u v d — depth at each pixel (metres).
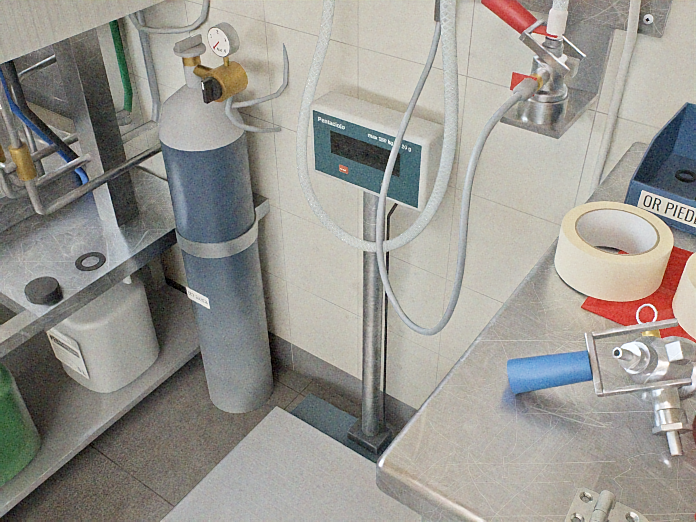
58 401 1.631
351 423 1.623
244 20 1.292
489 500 0.544
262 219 1.573
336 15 1.165
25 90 1.811
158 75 1.524
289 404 1.745
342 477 1.476
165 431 1.686
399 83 1.162
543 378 0.599
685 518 0.530
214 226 1.378
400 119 1.082
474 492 0.549
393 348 1.537
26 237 1.515
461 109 1.118
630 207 0.756
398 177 1.099
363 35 1.155
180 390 1.783
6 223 1.529
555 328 0.687
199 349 1.771
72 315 1.526
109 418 1.591
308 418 1.636
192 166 1.293
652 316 0.697
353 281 1.498
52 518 1.513
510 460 0.571
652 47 0.901
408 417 1.638
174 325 1.820
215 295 1.488
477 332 1.358
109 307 1.545
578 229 0.752
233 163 1.321
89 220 1.561
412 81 1.145
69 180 1.623
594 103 0.985
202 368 1.840
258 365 1.659
